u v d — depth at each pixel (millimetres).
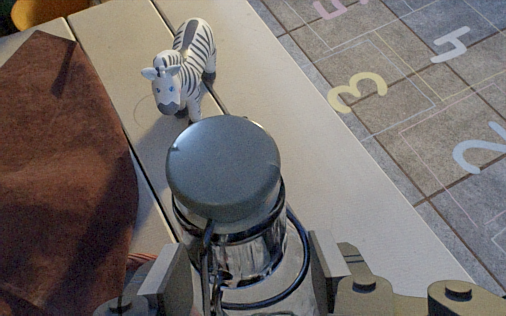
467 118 1082
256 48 519
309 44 1214
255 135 99
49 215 394
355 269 119
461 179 1003
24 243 393
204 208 90
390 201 419
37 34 533
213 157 95
